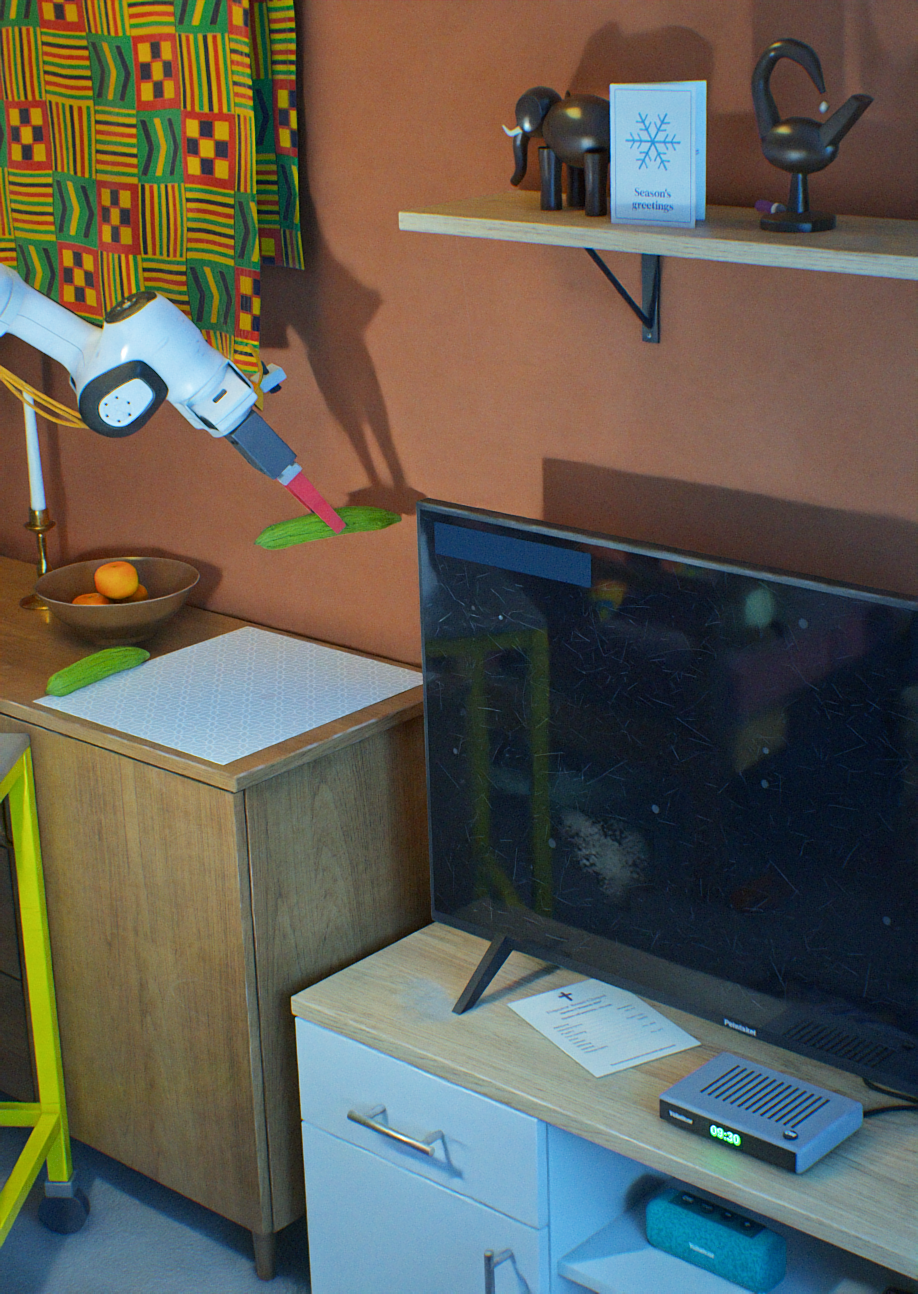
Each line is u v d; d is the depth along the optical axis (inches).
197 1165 116.27
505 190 107.57
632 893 101.78
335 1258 112.23
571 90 103.30
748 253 88.72
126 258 122.37
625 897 102.15
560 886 104.81
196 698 115.74
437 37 107.91
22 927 118.32
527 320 108.81
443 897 110.58
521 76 105.06
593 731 100.75
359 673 118.67
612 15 100.63
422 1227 106.82
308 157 115.95
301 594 125.42
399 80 110.29
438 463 115.46
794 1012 97.11
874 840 91.73
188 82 115.51
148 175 119.76
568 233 94.62
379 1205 108.63
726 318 100.80
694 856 98.64
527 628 101.83
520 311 108.96
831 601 90.01
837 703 91.16
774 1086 96.62
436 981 110.06
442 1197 105.19
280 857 109.24
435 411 114.62
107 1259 122.18
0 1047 126.55
